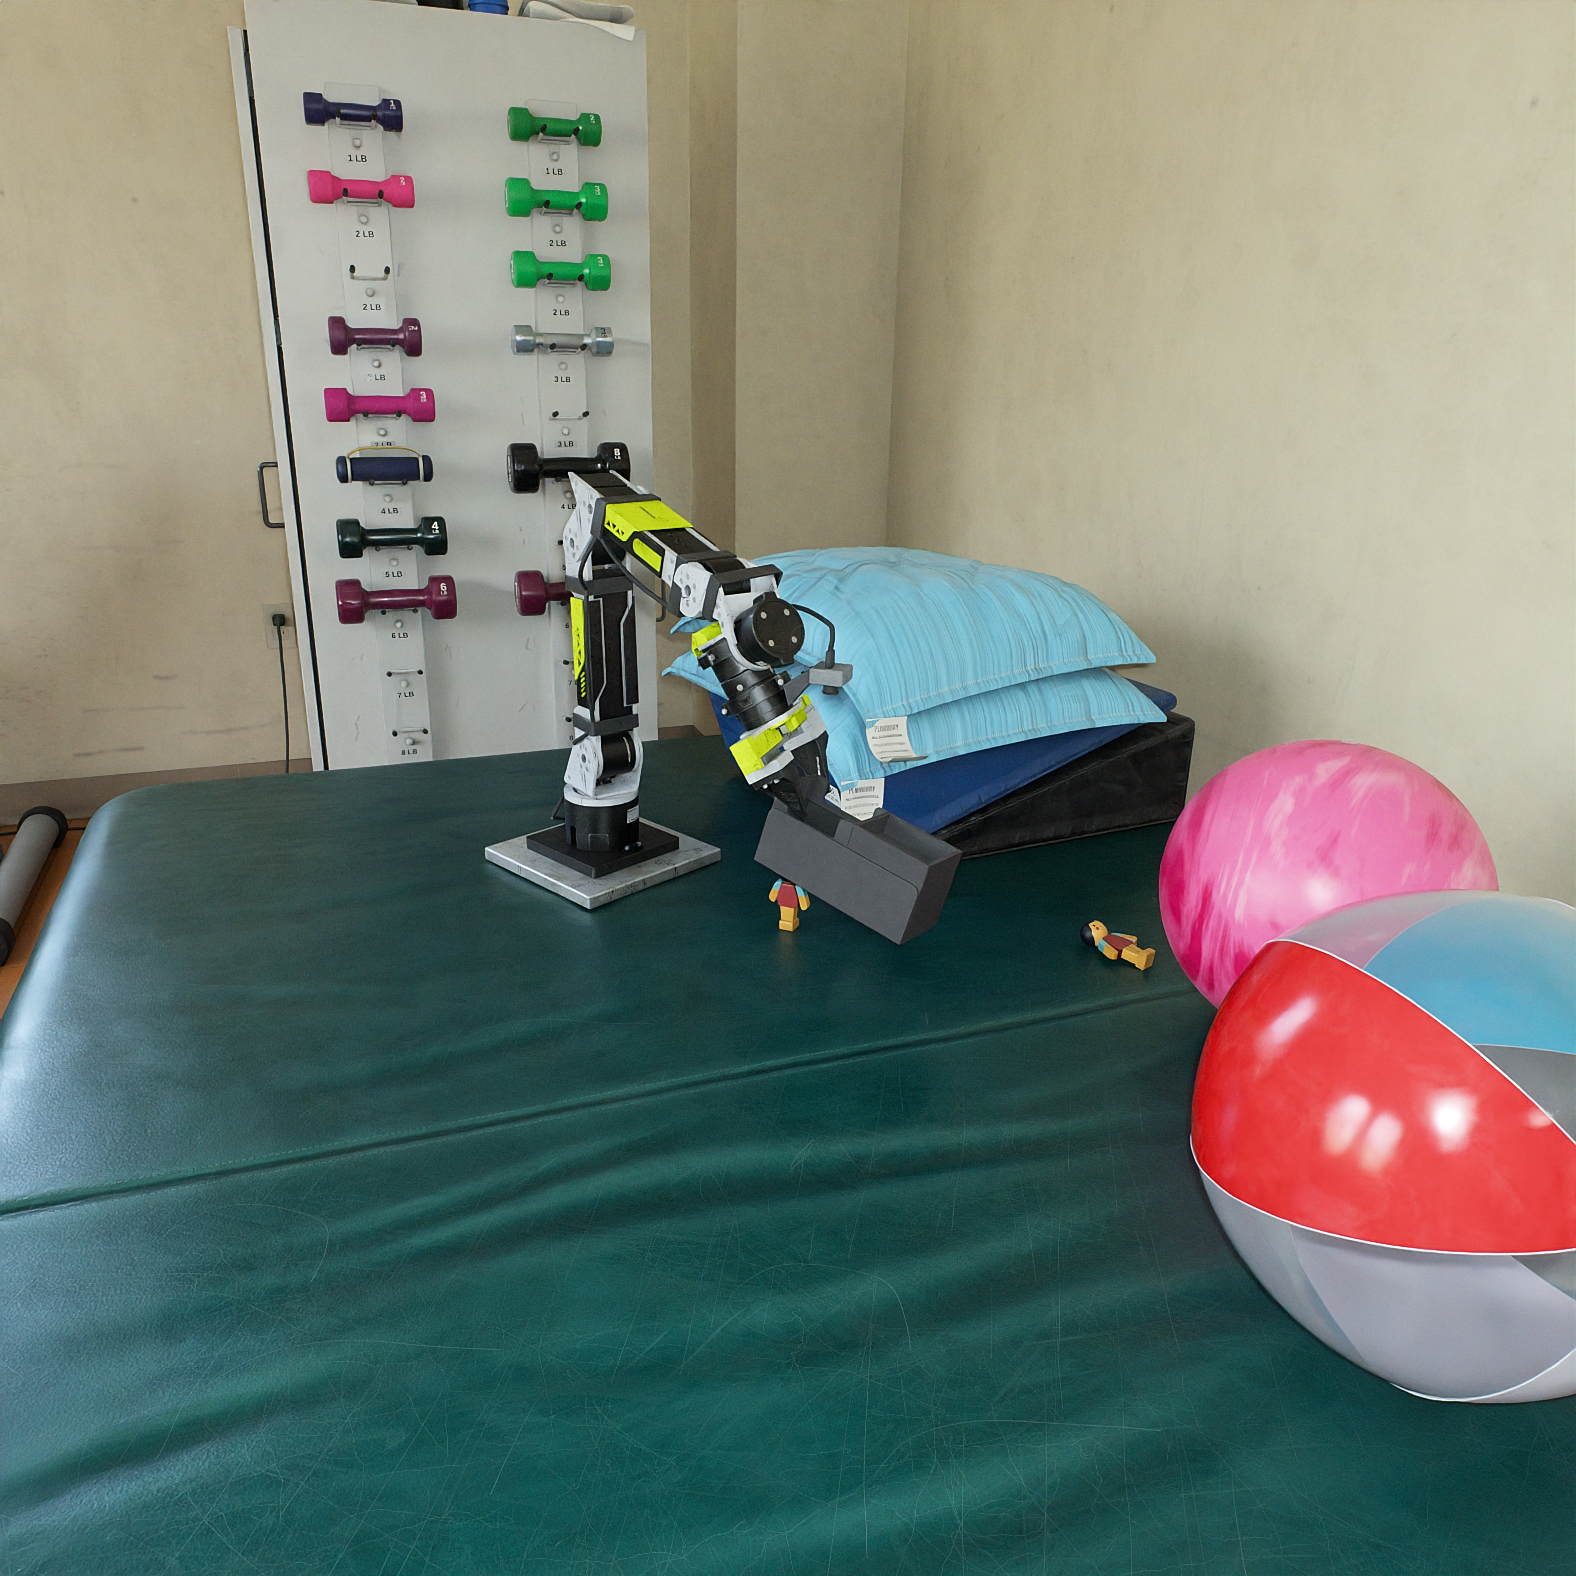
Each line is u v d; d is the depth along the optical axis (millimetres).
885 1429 768
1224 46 1891
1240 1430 772
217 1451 745
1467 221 1532
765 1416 776
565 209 2043
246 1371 800
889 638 1475
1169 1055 1183
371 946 1367
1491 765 1577
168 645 3036
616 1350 824
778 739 1263
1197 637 2087
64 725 3012
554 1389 793
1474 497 1562
